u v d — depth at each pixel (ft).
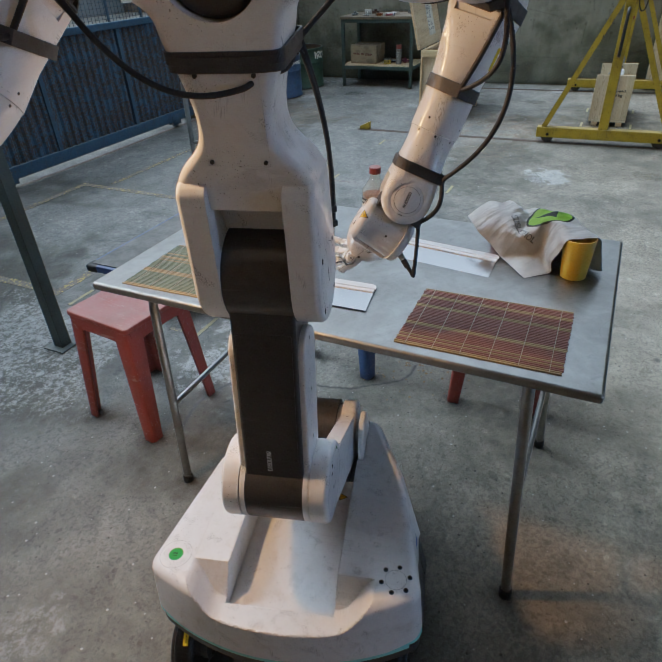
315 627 3.647
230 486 3.469
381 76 24.963
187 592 3.722
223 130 2.441
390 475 4.425
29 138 14.478
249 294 2.876
